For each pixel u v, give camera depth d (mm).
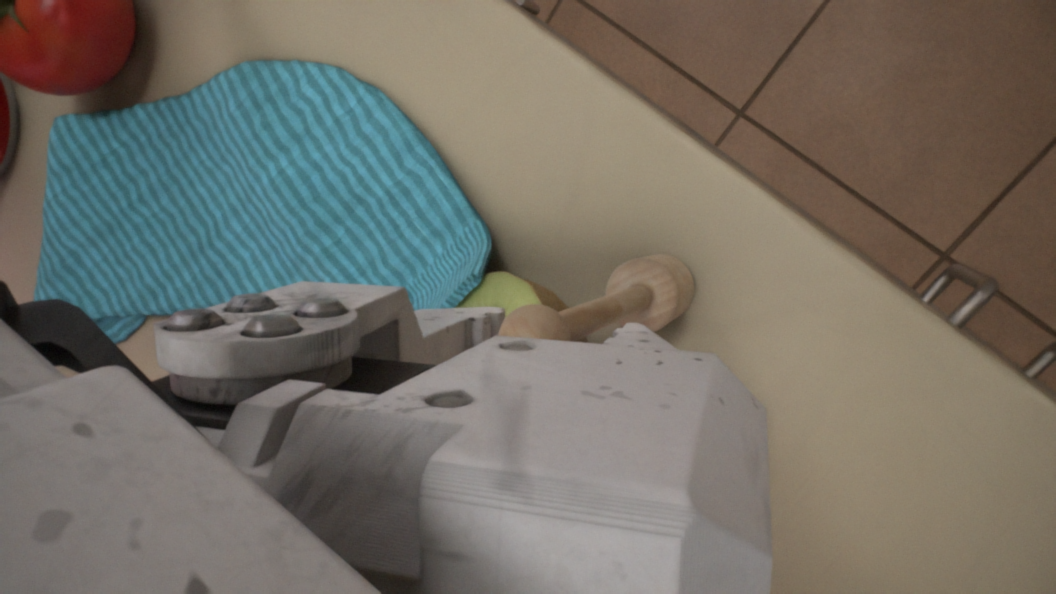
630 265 193
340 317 83
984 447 187
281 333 74
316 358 76
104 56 265
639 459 52
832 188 936
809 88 932
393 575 53
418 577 53
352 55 250
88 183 294
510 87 228
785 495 209
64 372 333
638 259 193
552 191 227
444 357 125
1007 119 852
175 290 290
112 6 261
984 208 872
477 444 55
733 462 59
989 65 853
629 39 1017
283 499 59
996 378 185
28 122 322
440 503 51
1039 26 829
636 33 1012
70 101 309
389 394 67
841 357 199
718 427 62
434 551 52
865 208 923
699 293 212
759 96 957
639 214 216
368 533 56
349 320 81
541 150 226
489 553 50
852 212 930
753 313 207
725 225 207
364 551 55
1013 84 845
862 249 930
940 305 903
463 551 51
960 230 884
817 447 204
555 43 221
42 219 326
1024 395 183
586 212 223
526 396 66
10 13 250
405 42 241
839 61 915
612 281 196
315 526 57
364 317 91
